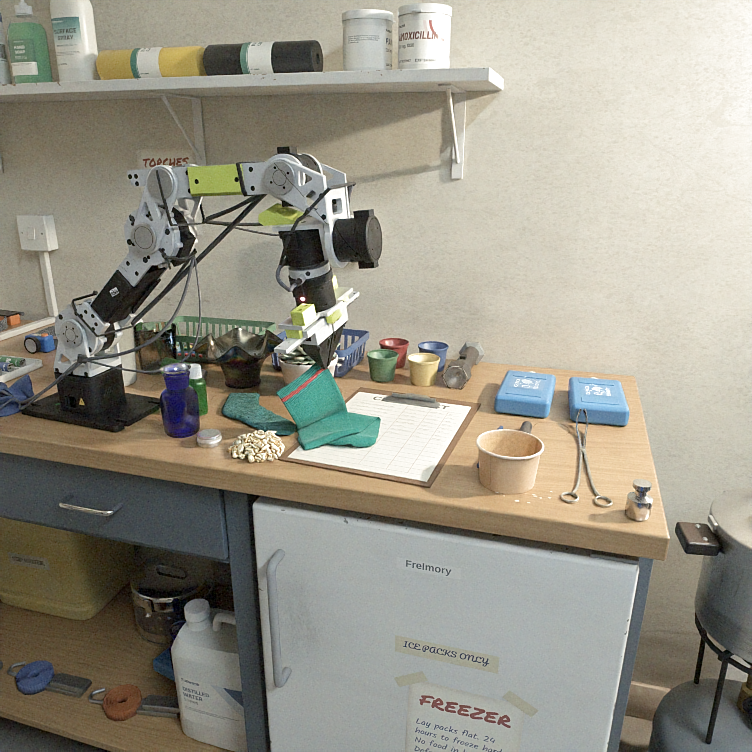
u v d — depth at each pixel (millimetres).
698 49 1103
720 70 1103
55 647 1538
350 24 1139
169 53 1244
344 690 1008
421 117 1271
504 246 1306
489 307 1356
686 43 1105
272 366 1349
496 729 945
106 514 1005
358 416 1063
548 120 1207
